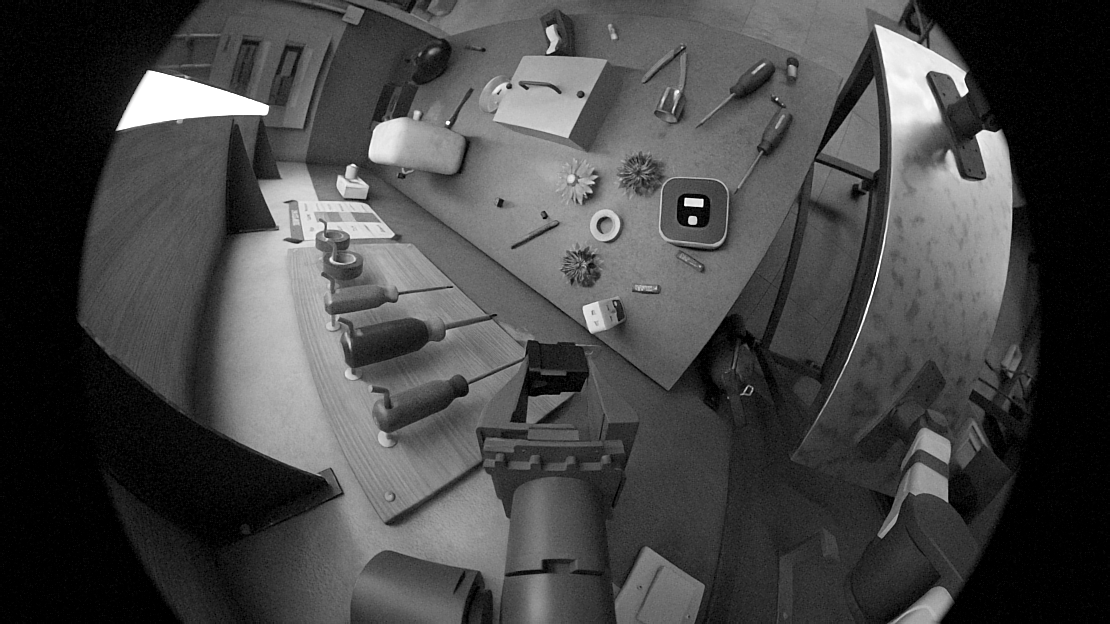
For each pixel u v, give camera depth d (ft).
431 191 2.461
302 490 0.361
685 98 1.041
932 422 0.372
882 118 0.502
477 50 1.759
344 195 1.922
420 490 0.529
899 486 0.331
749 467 1.367
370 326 0.681
